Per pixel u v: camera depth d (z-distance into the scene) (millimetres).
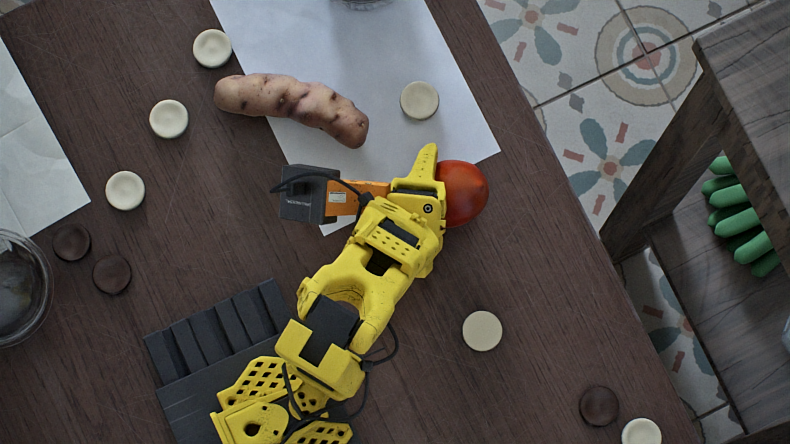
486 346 1587
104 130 1626
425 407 1586
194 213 1614
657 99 2210
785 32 1417
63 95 1632
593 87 2212
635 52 2220
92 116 1628
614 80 2214
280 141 1625
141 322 1598
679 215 1962
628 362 1594
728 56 1413
